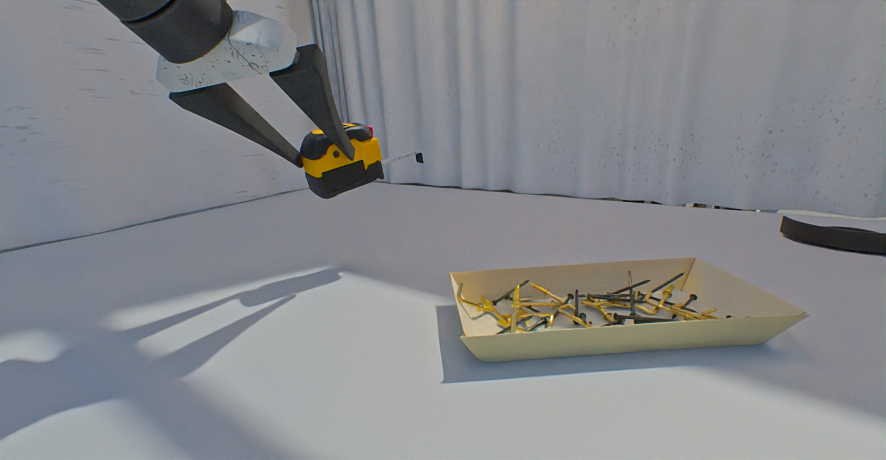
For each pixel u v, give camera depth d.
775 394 0.236
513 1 0.757
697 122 0.650
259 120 0.356
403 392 0.253
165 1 0.223
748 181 0.622
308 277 0.449
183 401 0.256
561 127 0.775
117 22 0.705
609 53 0.691
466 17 0.826
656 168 0.702
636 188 0.726
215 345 0.319
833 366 0.260
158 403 0.256
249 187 0.929
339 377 0.271
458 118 0.904
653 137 0.694
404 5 0.912
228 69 0.273
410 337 0.316
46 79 0.630
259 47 0.256
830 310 0.326
